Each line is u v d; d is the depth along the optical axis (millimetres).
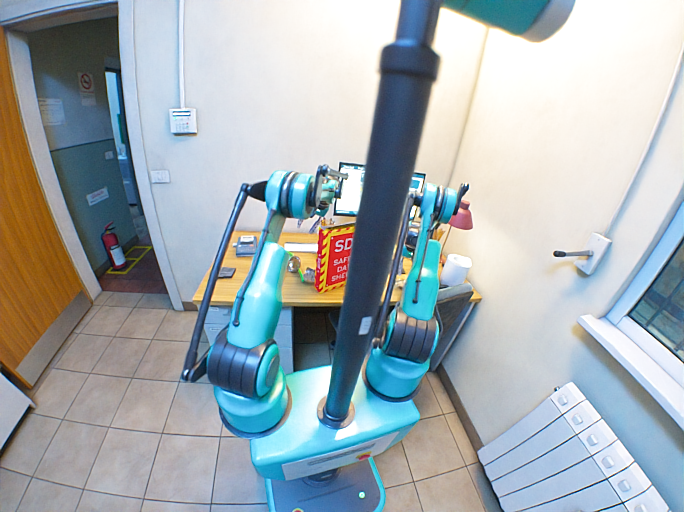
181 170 1225
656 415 408
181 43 865
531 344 910
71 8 606
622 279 566
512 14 172
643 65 413
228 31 894
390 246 256
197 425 1077
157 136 1092
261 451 405
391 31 1012
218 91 1046
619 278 576
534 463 681
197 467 902
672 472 319
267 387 382
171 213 1347
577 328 712
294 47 998
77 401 957
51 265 1150
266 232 431
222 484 868
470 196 1352
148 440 936
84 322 1416
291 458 411
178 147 1153
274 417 437
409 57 157
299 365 1542
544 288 869
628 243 548
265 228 432
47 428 774
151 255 2326
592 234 649
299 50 1010
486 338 1192
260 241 439
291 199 451
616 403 530
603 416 561
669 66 346
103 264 1920
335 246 987
